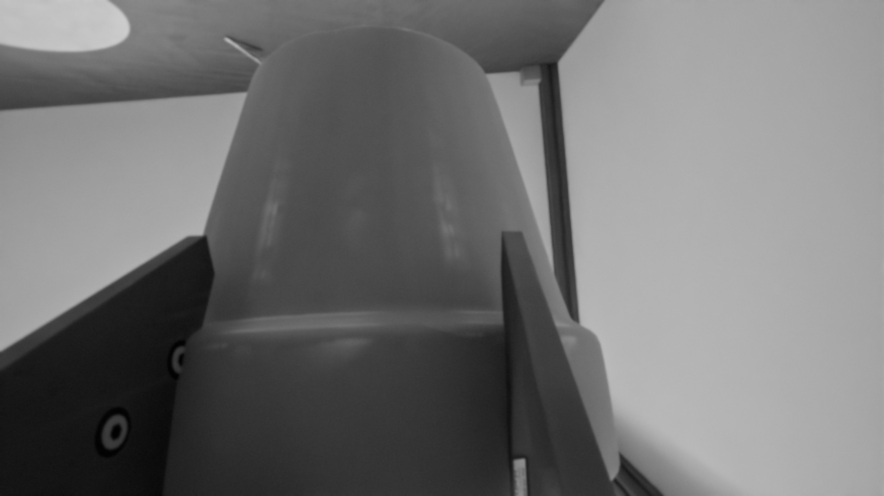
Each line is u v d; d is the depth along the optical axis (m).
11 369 0.064
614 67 0.602
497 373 0.099
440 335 0.097
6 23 0.546
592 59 0.668
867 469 0.299
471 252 0.116
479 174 0.130
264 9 0.564
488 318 0.106
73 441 0.074
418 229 0.114
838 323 0.310
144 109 0.820
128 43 0.617
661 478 0.574
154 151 0.822
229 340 0.098
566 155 0.813
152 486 0.092
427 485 0.088
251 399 0.093
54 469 0.071
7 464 0.063
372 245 0.110
